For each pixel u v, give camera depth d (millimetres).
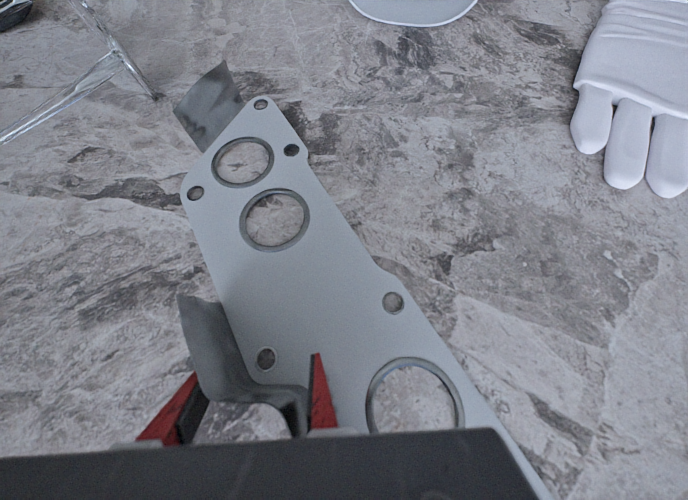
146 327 137
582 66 194
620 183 154
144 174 180
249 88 211
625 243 144
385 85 205
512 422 114
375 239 152
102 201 172
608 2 227
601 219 151
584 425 112
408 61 216
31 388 128
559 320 130
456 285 139
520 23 230
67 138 197
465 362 124
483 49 218
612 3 223
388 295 138
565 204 156
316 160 178
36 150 194
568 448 109
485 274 141
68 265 154
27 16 274
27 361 133
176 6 269
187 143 190
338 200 164
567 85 196
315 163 177
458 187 164
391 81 207
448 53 218
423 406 117
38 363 133
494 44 220
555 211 154
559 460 108
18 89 225
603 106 174
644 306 130
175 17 260
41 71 234
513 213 155
